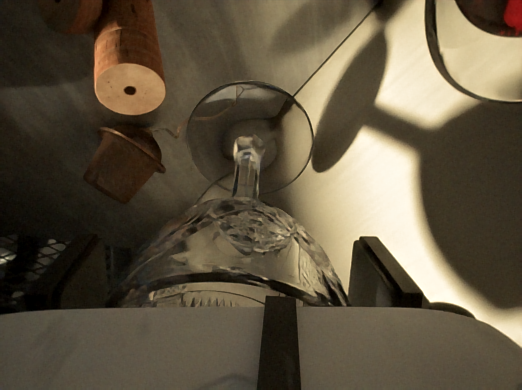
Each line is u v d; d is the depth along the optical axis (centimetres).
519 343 18.0
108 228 41.5
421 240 22.4
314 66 30.6
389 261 12.5
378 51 27.1
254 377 5.9
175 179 37.6
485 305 19.3
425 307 10.7
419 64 24.5
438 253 21.5
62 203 36.9
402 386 5.9
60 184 34.9
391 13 26.8
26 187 34.3
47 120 29.3
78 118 29.8
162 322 7.1
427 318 7.6
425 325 7.4
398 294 11.1
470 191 20.8
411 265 22.5
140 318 7.1
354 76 28.3
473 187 20.7
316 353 6.4
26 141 30.4
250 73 29.9
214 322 7.1
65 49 25.4
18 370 5.9
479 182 20.6
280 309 7.4
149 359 6.2
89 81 27.5
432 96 23.4
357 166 26.7
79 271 11.6
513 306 18.4
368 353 6.5
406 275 11.7
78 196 36.6
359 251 13.9
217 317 7.3
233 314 7.4
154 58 20.7
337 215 27.2
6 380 5.7
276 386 5.4
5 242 74.6
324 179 28.7
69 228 40.1
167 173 36.7
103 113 29.9
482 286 19.6
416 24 25.2
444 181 22.0
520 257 18.6
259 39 27.8
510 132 19.9
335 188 27.8
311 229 28.8
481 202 20.3
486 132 20.8
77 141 31.5
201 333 6.8
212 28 26.4
